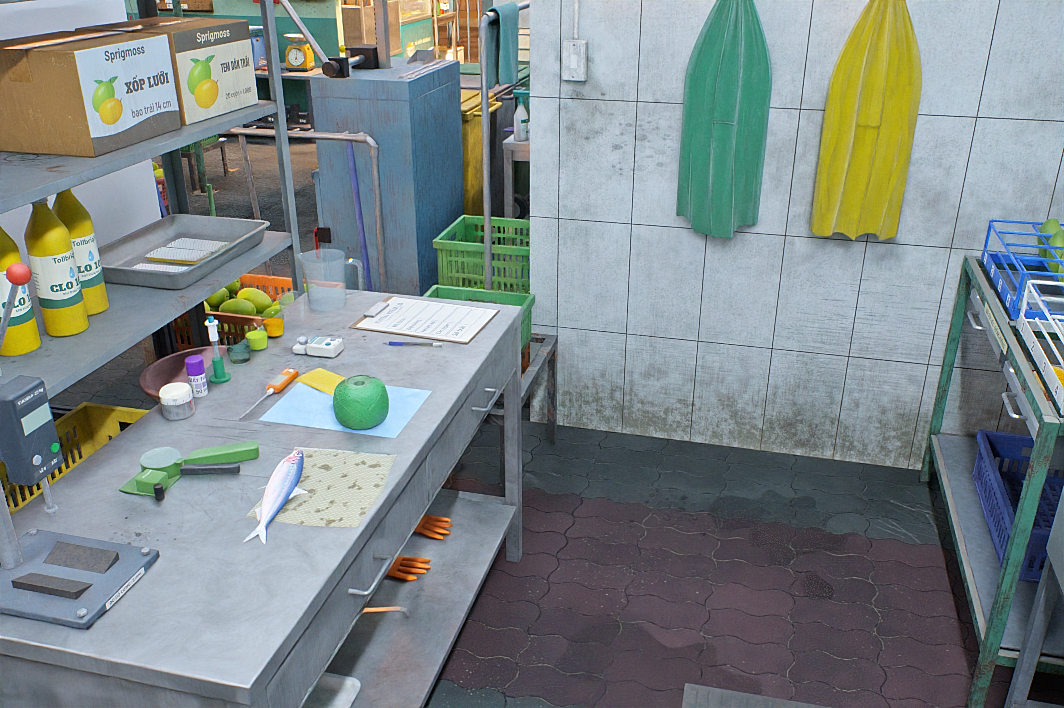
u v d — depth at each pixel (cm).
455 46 1089.0
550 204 318.9
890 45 266.7
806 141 290.1
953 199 286.5
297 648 140.0
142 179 269.8
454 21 1077.4
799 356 319.3
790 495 311.2
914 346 308.1
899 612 258.9
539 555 281.6
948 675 237.4
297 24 378.7
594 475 322.0
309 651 144.2
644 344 331.6
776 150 293.4
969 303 298.1
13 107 183.0
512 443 261.4
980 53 268.6
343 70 389.1
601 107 301.3
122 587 141.6
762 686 233.9
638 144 303.3
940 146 281.3
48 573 144.2
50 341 190.1
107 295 213.2
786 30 278.6
